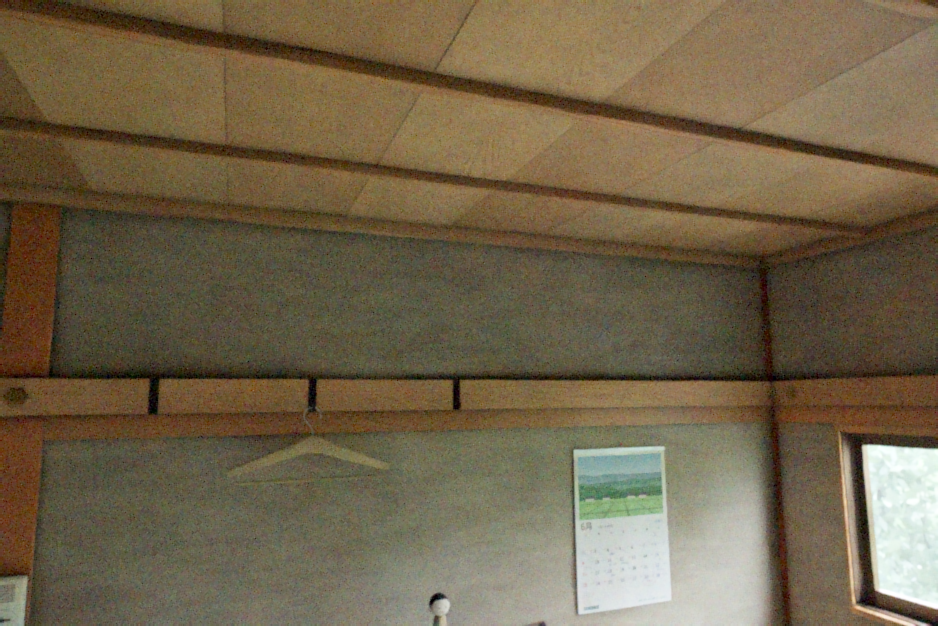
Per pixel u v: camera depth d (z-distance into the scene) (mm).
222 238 1762
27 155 1389
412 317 1933
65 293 1606
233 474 1630
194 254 1730
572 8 882
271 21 907
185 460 1657
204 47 925
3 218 1578
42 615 1504
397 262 1938
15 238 1569
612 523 2087
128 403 1587
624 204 1701
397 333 1909
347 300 1867
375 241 1921
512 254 2086
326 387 1769
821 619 2174
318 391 1759
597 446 2110
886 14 902
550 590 1983
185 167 1466
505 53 995
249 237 1788
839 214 1888
